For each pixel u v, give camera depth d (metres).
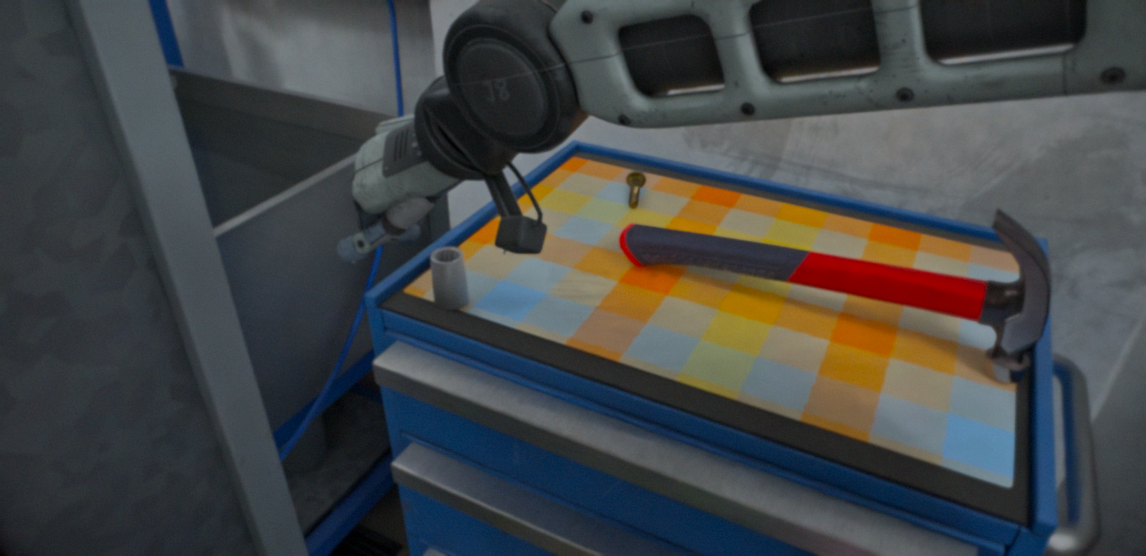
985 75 0.246
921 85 0.259
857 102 0.275
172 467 0.560
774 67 0.298
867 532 0.491
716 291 0.678
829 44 0.277
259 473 0.626
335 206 1.148
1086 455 0.609
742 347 0.610
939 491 0.485
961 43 0.255
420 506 0.783
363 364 1.340
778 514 0.504
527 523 0.648
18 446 0.451
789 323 0.638
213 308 0.539
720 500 0.522
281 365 1.131
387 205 0.483
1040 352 0.595
